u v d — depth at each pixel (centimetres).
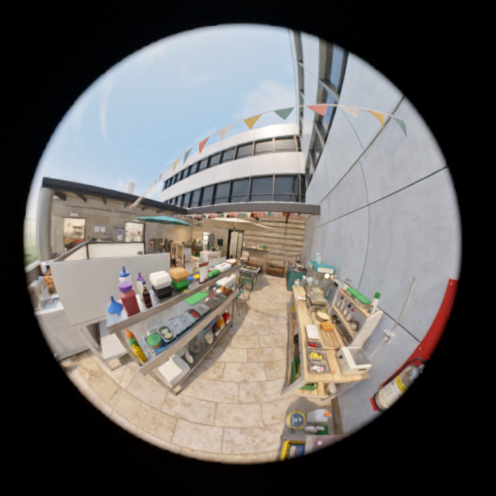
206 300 115.5
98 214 175.8
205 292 134.8
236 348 110.2
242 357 94.9
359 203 79.7
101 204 179.6
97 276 35.1
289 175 459.6
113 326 15.0
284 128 411.3
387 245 39.8
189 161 801.4
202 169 736.4
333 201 155.9
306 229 395.4
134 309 27.1
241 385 53.7
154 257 94.0
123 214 287.8
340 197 127.3
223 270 114.0
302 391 32.3
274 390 45.1
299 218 399.5
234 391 45.6
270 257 503.3
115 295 48.7
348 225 108.9
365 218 71.2
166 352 35.7
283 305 233.7
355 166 70.8
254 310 212.9
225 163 606.8
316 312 106.5
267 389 47.4
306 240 380.5
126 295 25.2
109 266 46.8
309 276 163.3
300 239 439.3
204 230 687.0
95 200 150.0
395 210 28.9
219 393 41.3
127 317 22.5
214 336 110.8
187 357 62.8
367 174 54.2
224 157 636.5
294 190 456.2
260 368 77.4
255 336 136.8
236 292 145.8
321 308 102.4
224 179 610.4
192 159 780.5
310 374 31.0
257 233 528.9
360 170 63.8
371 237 61.9
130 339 25.9
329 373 25.7
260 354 100.4
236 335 136.9
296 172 423.6
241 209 336.6
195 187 735.9
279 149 462.3
